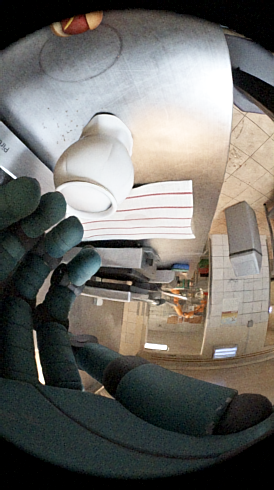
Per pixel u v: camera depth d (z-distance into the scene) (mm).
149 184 261
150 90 102
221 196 1563
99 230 496
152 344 3476
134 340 2383
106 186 127
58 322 65
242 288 2134
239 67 177
